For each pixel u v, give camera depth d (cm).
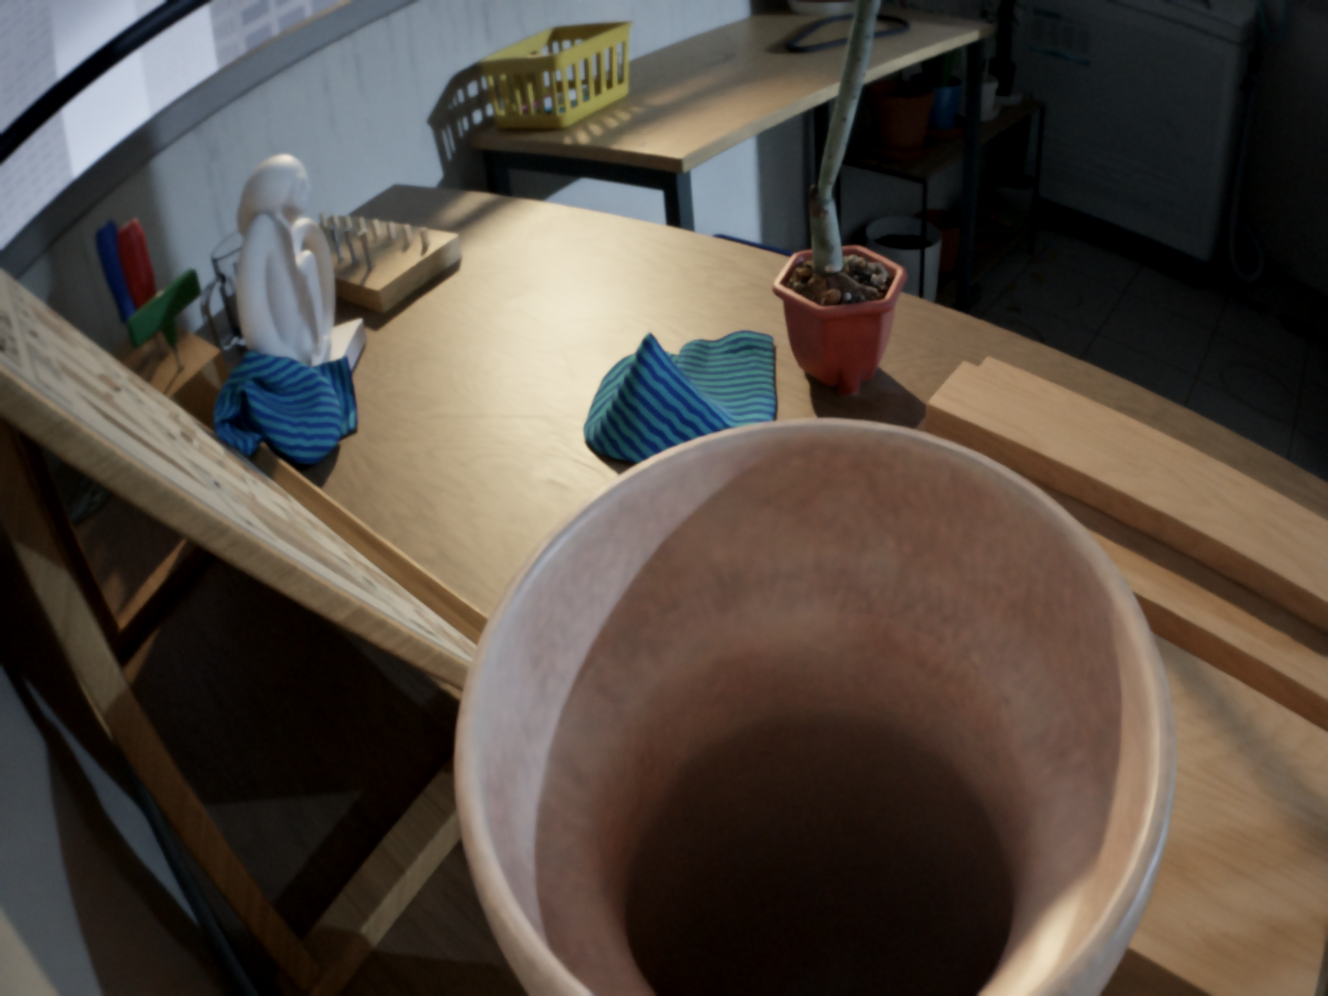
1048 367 57.8
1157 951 27.7
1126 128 223.6
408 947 33.2
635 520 16.7
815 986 30.4
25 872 11.2
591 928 14.1
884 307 50.1
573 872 14.7
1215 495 42.0
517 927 10.7
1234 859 29.6
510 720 14.5
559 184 121.2
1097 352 213.3
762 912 28.0
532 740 15.3
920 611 18.2
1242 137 221.7
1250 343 222.3
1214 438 53.4
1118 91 217.6
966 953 25.8
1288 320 234.1
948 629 17.9
